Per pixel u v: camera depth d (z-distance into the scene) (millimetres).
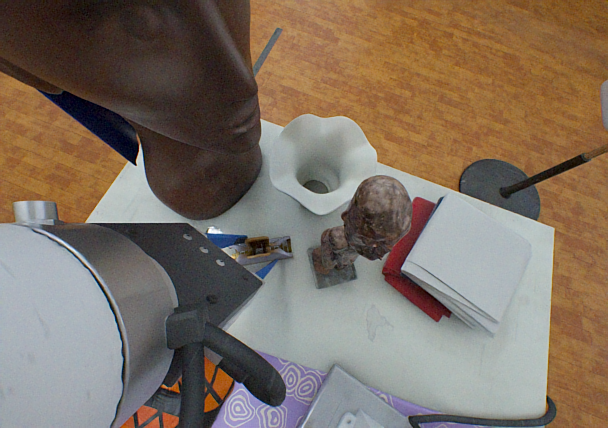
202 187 265
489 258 278
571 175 1369
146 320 66
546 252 345
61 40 83
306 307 299
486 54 1607
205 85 119
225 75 119
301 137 263
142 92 105
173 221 318
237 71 118
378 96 1433
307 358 282
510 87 1535
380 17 1636
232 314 121
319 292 305
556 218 1280
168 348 74
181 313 76
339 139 268
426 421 253
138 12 85
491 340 304
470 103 1470
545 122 1471
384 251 129
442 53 1579
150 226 132
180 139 156
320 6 1623
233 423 258
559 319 1123
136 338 62
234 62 114
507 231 289
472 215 292
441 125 1404
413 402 277
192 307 80
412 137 1364
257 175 340
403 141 1351
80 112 193
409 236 318
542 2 1818
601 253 1239
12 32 80
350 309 302
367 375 282
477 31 1668
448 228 284
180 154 231
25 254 50
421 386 282
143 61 96
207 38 105
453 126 1409
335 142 273
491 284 268
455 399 281
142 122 141
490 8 1751
